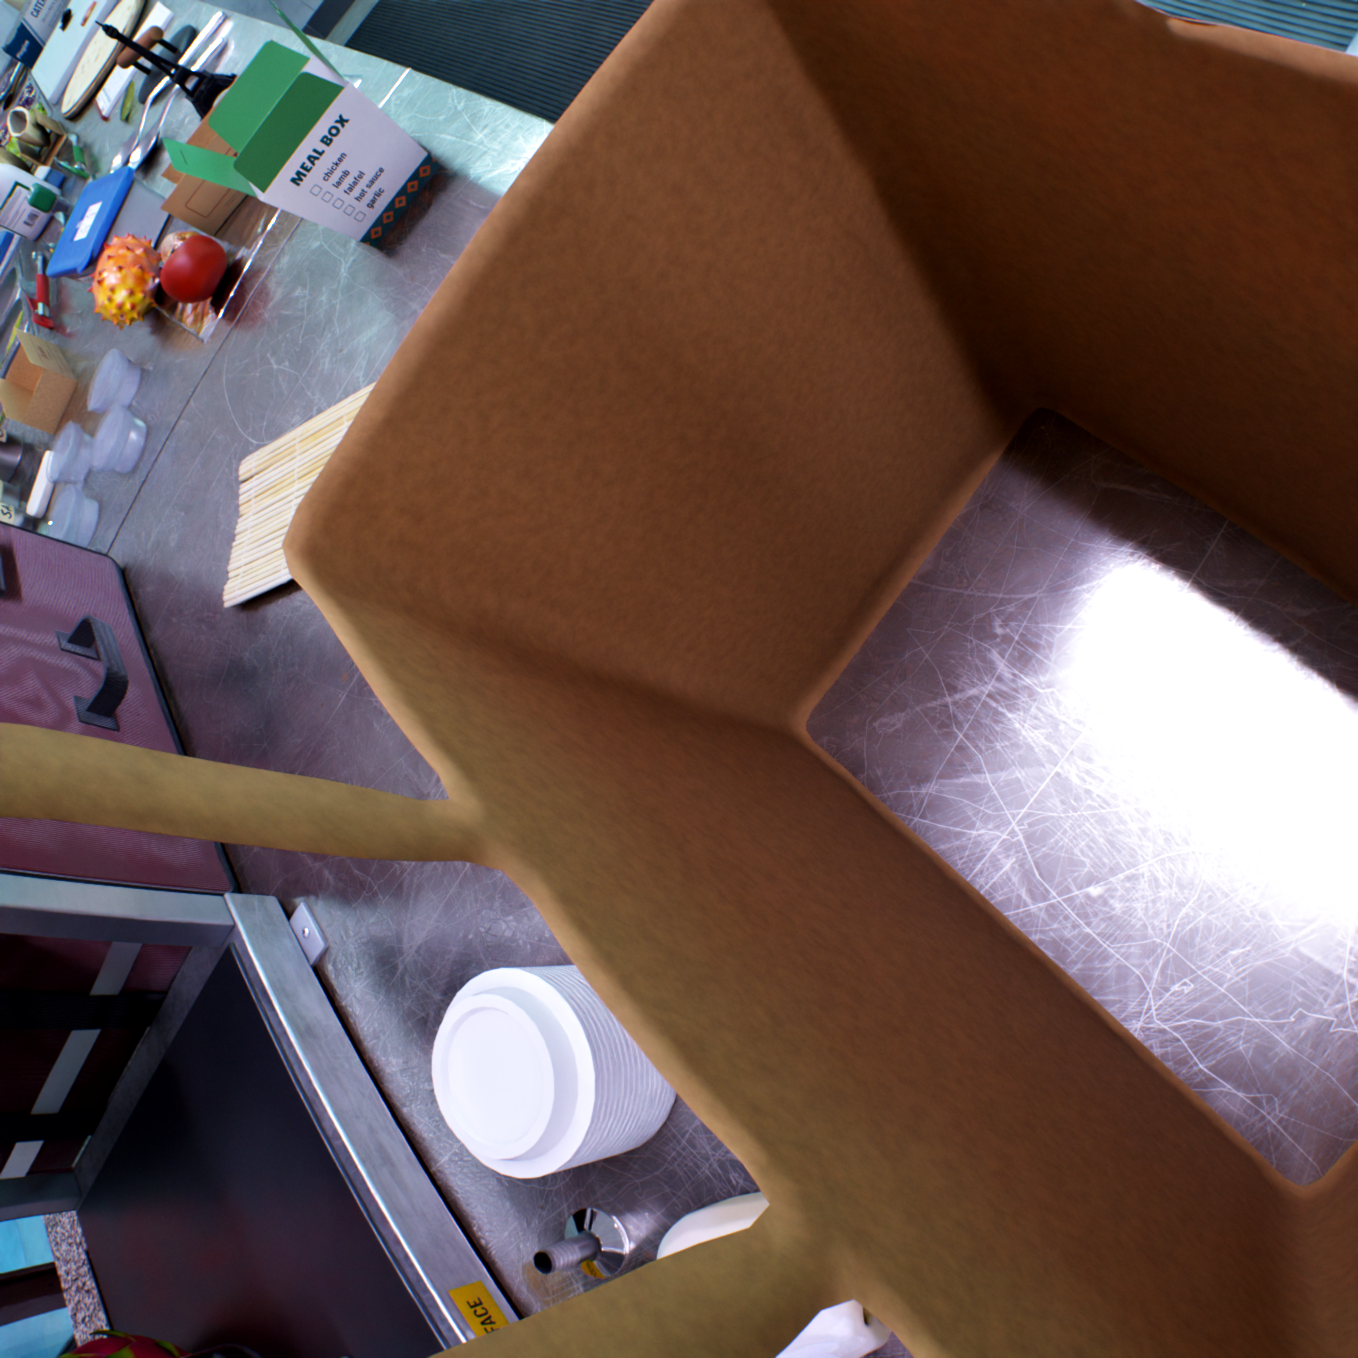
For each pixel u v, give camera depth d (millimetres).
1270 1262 187
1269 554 303
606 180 196
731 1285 93
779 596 331
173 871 548
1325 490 226
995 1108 178
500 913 460
